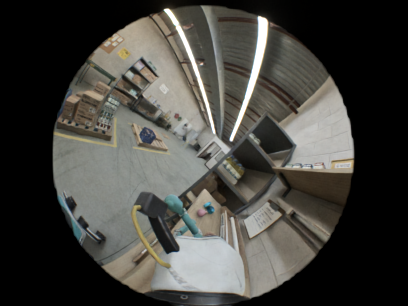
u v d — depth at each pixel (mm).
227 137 8183
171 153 2885
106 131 669
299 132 548
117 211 381
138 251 173
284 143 639
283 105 1190
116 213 356
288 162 536
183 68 2435
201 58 1595
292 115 995
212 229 270
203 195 504
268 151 1081
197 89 4221
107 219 226
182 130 7081
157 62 1480
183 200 931
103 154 565
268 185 573
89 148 346
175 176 1952
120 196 529
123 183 674
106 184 440
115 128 1016
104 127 611
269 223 269
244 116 3228
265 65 681
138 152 1354
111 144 780
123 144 1062
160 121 4310
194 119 7005
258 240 229
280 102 1211
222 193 903
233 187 670
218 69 1298
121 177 697
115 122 1079
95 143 466
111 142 795
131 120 1825
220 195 827
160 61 1511
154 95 2830
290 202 259
